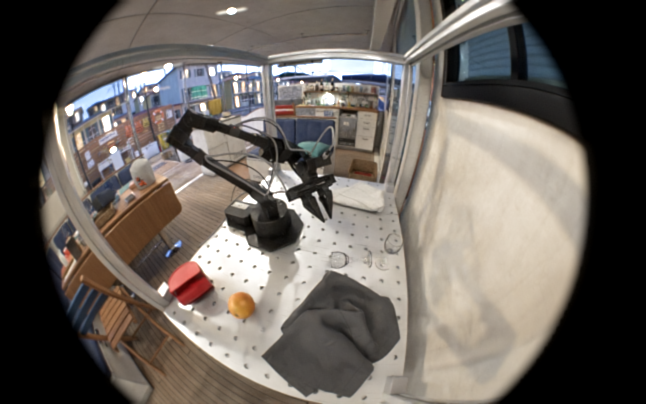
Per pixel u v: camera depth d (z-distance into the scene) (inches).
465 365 3.04
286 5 29.26
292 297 13.75
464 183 11.29
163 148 197.51
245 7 25.74
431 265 14.67
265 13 32.84
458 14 2.60
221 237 19.73
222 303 12.38
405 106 20.88
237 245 19.32
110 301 10.94
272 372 7.57
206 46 10.20
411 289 17.70
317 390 6.56
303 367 8.08
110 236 18.02
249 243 18.77
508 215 5.13
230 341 9.34
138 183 30.69
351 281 13.53
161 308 9.36
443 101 15.56
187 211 68.28
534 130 2.46
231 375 18.73
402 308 11.94
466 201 10.64
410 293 17.50
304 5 30.15
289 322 11.34
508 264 4.16
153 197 32.62
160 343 18.25
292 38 63.67
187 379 13.08
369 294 12.56
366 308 12.32
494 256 5.67
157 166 130.98
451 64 11.32
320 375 7.47
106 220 18.52
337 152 129.51
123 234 22.47
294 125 82.30
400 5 18.59
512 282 3.31
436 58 14.90
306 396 5.85
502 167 6.00
